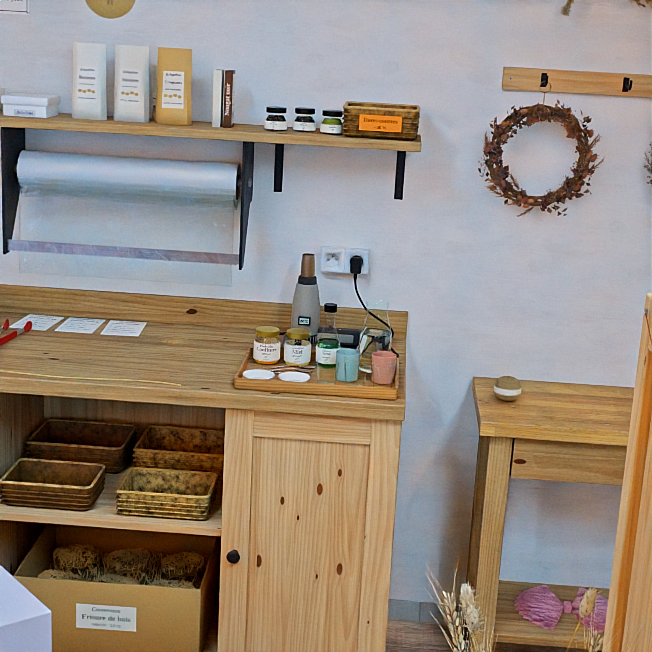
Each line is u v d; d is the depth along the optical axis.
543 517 3.635
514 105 3.250
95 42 3.365
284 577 3.092
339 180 3.418
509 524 3.647
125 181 3.310
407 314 3.484
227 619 3.124
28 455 3.407
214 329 3.497
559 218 3.406
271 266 3.494
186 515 3.122
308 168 3.415
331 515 3.041
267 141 3.182
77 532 3.624
